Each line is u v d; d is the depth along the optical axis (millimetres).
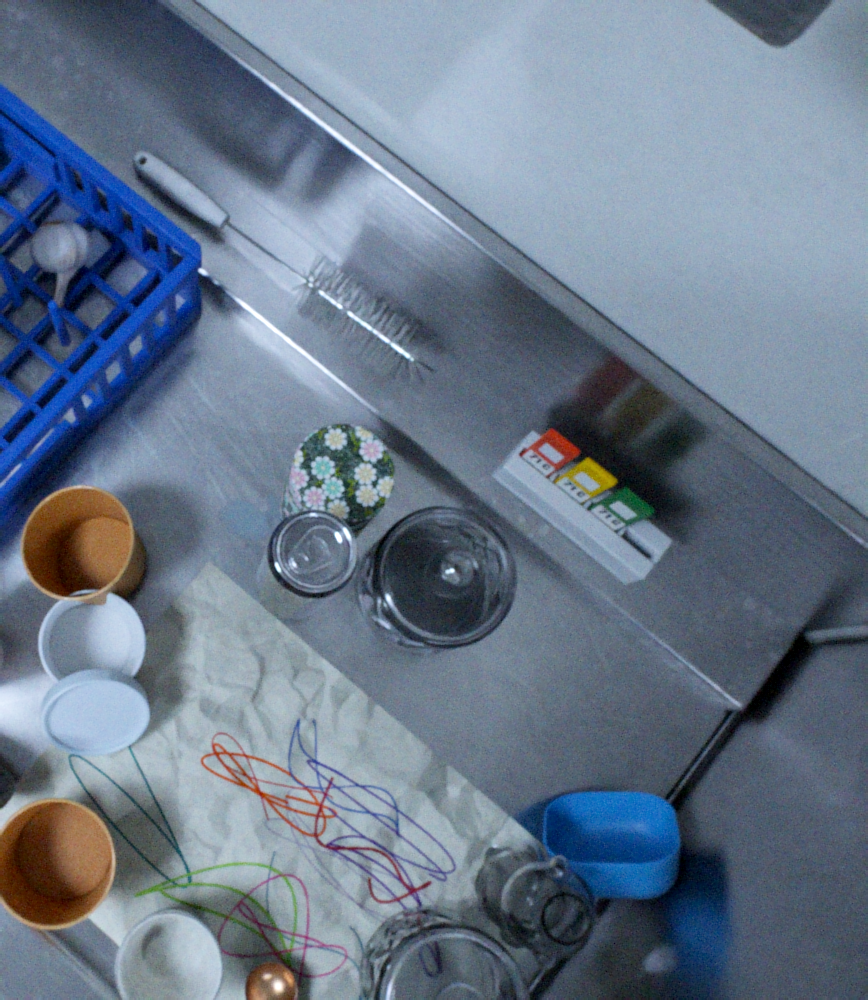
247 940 754
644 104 500
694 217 538
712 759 775
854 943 502
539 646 800
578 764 783
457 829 772
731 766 741
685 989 593
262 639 797
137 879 760
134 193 760
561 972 736
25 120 772
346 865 765
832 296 515
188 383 837
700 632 780
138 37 759
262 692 789
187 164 848
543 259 661
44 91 859
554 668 797
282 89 684
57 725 744
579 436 776
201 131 810
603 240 604
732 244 534
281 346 836
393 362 795
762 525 695
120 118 855
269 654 795
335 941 755
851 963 494
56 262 792
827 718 676
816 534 658
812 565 691
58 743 752
